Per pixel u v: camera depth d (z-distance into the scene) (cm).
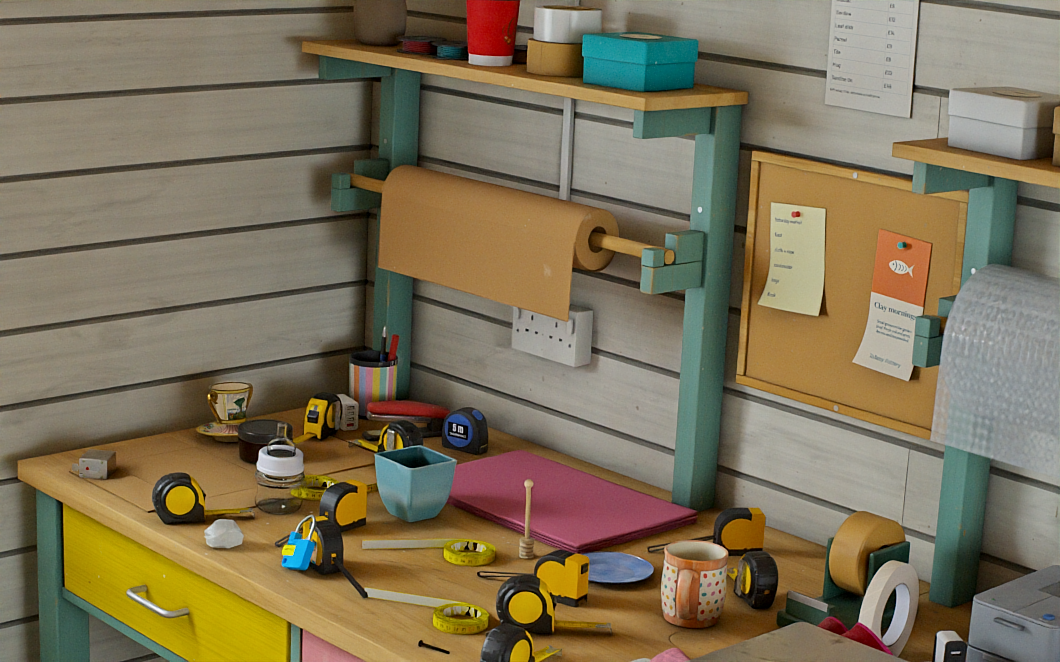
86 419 324.7
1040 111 234.9
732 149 289.2
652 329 308.9
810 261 282.7
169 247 329.2
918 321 250.9
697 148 288.9
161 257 328.5
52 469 304.4
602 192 313.1
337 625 250.5
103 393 326.2
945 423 268.3
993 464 265.3
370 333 360.5
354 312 359.2
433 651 243.7
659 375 309.0
